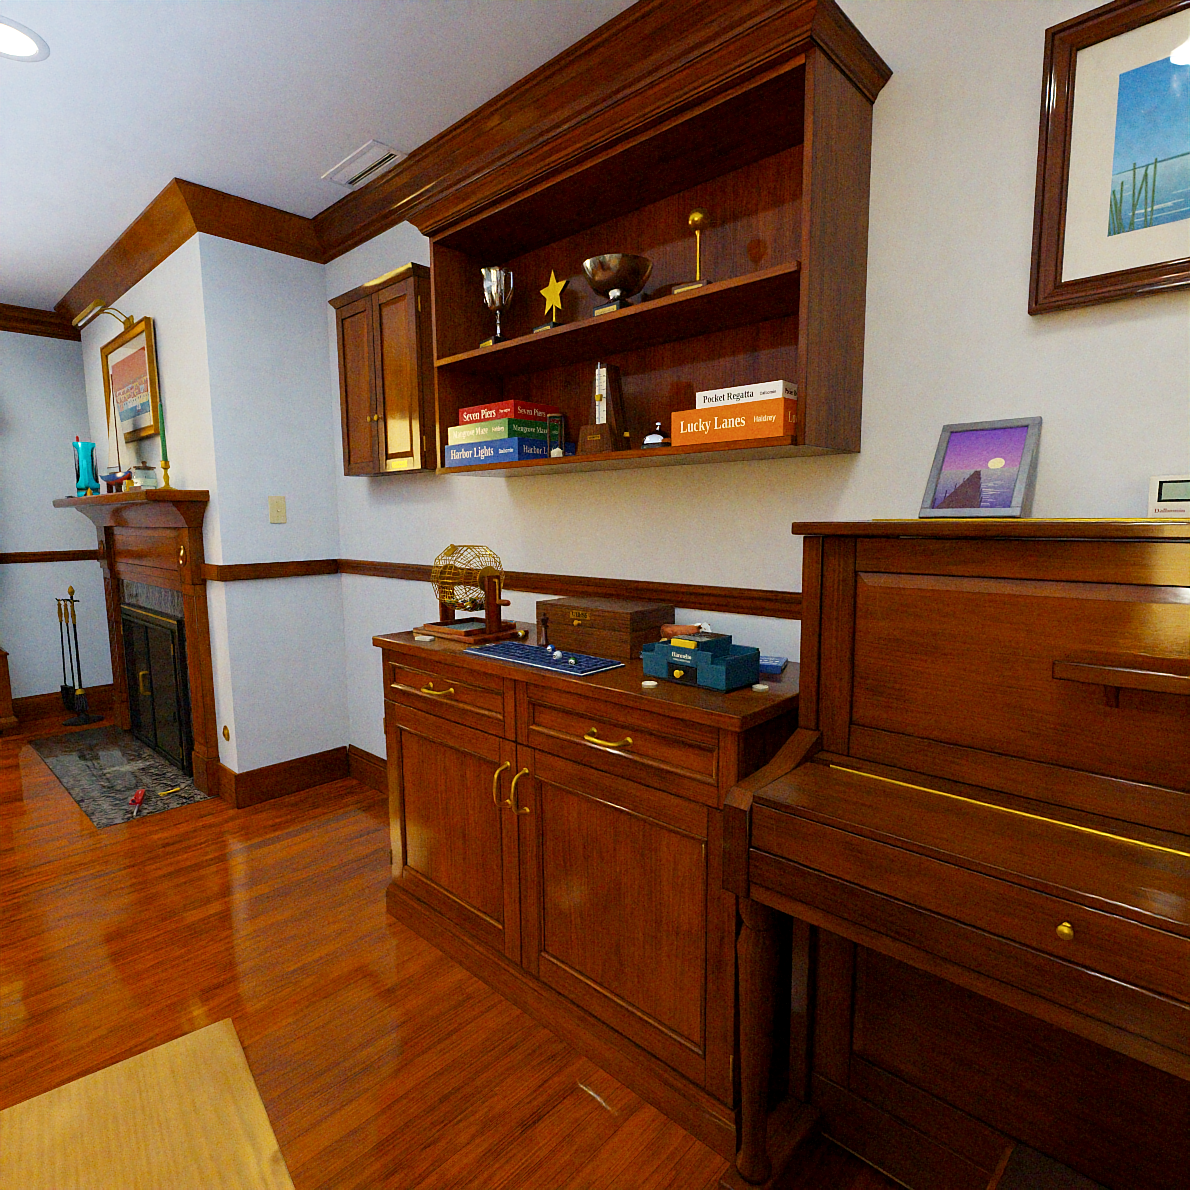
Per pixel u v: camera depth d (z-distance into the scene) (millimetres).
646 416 1863
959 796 995
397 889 2083
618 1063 1475
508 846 1692
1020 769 990
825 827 949
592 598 1917
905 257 1391
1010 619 983
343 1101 1436
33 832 2691
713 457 1567
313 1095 1452
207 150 2301
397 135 2222
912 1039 1154
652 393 1842
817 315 1299
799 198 1519
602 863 1482
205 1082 517
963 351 1336
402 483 2732
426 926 1969
